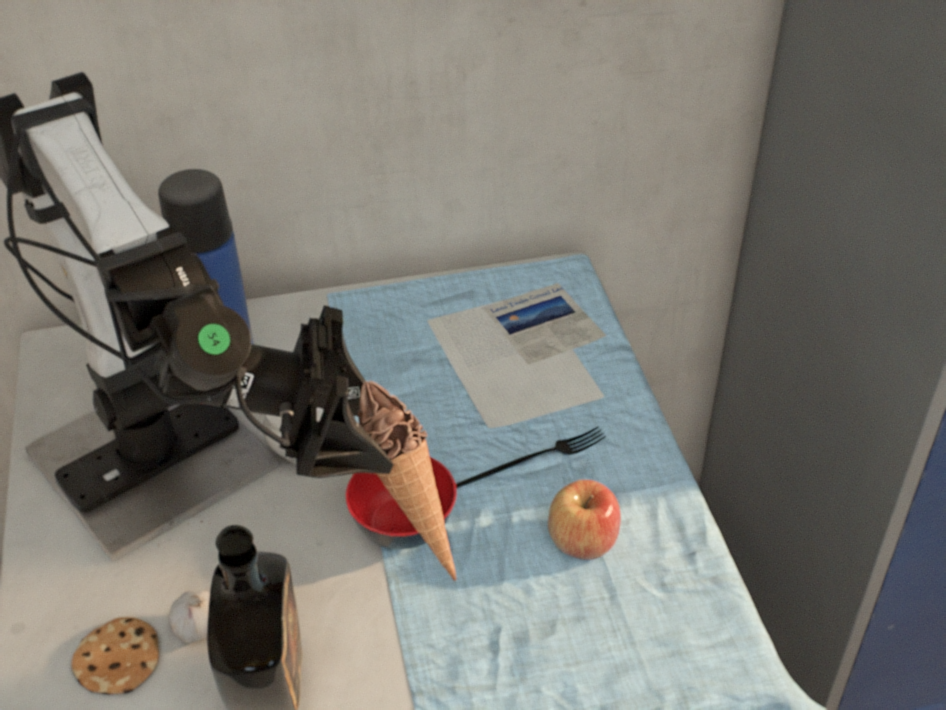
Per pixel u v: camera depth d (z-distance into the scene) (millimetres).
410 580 1238
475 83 1459
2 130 1075
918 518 1418
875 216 1334
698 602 1215
